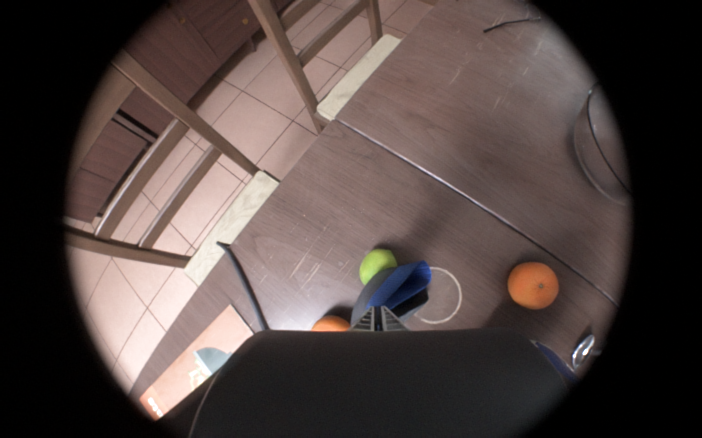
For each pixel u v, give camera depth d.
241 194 0.754
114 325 1.202
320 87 1.369
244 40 1.346
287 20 0.561
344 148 0.413
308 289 0.367
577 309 0.309
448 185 0.378
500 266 0.339
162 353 0.371
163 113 1.222
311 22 1.513
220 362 0.353
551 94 0.389
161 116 1.222
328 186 0.401
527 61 0.410
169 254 0.686
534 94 0.393
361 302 0.255
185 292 1.191
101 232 0.484
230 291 0.381
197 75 1.253
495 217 0.362
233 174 1.312
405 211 0.375
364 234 0.375
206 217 1.271
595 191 0.342
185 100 1.285
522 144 0.376
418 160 0.392
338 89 0.792
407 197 0.380
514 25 0.434
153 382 0.361
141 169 0.500
